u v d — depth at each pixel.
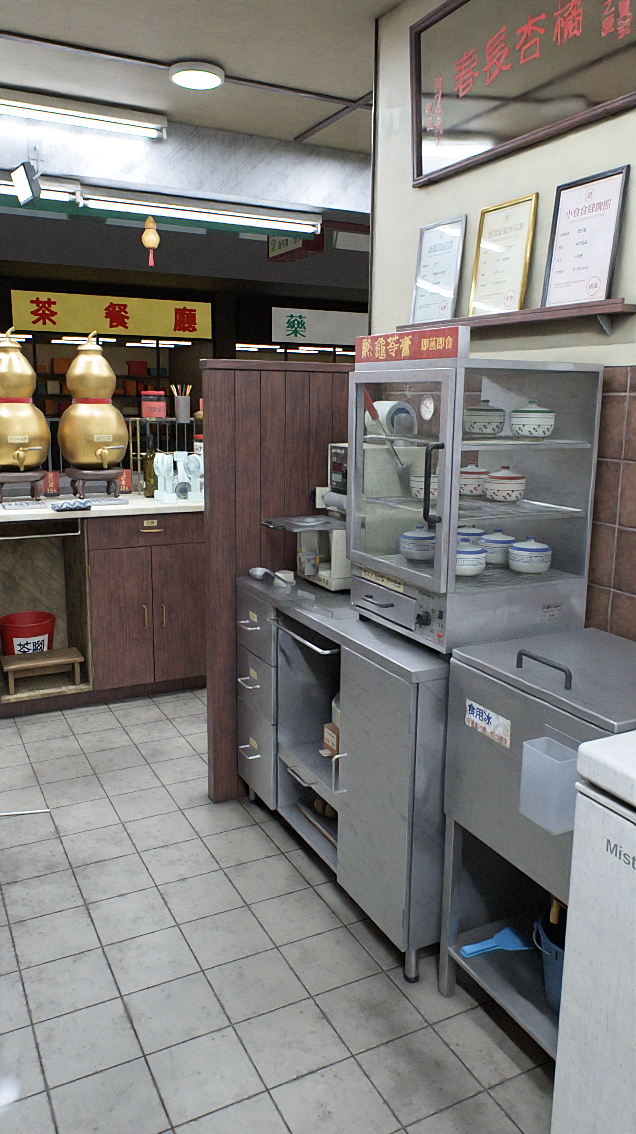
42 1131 1.593
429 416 1.816
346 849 2.181
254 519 2.755
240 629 2.750
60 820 2.750
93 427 3.746
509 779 1.677
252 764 2.747
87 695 3.764
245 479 2.715
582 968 1.349
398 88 2.638
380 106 2.737
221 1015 1.897
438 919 1.995
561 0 1.971
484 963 1.882
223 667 2.799
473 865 2.017
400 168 2.662
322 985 1.998
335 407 2.820
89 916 2.249
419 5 2.507
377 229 2.811
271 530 2.791
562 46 1.987
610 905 1.283
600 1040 1.325
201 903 2.313
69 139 3.578
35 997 1.945
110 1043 1.811
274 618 2.466
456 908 1.926
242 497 2.722
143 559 3.710
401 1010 1.920
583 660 1.751
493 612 1.915
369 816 2.055
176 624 3.837
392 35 2.645
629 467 1.927
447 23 2.346
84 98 3.478
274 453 2.746
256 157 3.965
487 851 2.031
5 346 3.606
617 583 1.987
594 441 1.967
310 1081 1.718
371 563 2.096
